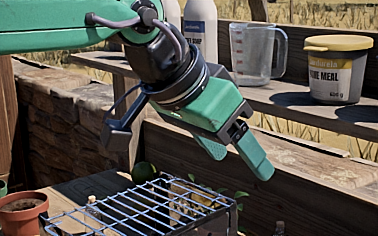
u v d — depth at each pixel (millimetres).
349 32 982
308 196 1137
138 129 1602
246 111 537
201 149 1398
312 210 1136
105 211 1375
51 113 2476
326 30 1020
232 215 853
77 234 1264
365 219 1036
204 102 517
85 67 8075
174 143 1491
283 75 1125
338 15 14426
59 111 2363
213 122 514
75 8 433
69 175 2390
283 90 1020
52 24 425
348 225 1070
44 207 1196
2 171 2632
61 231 786
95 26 446
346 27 11405
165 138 1522
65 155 2428
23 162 2708
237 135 543
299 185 1150
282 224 1065
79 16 436
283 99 954
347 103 898
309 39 914
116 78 1572
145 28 478
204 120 511
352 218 1059
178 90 514
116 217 1340
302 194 1149
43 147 2604
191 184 929
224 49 1253
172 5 1239
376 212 1013
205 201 913
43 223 824
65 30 432
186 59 520
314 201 1126
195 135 627
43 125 2577
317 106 902
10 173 2658
